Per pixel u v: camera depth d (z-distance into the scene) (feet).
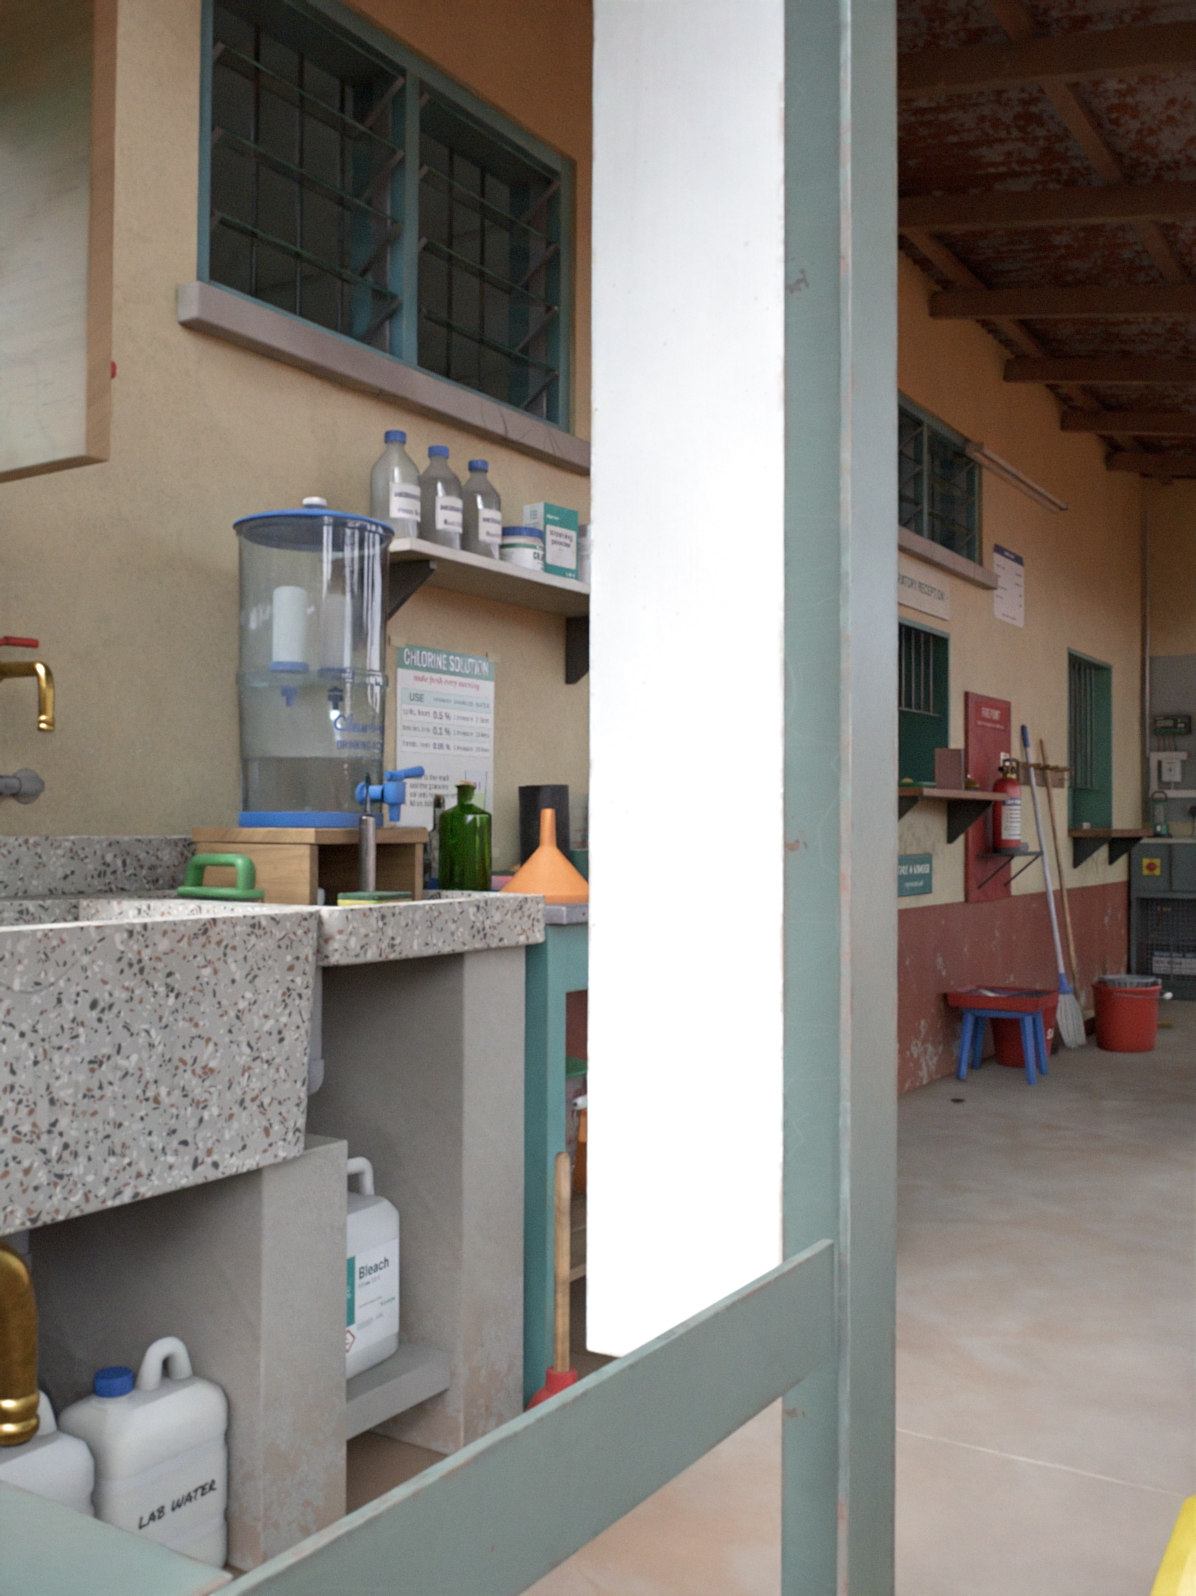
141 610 7.244
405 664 8.942
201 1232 5.848
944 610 17.206
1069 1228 10.663
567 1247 6.845
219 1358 5.780
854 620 1.829
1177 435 21.040
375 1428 7.001
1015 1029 17.768
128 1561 1.008
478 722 9.564
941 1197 11.557
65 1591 0.967
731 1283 2.059
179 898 6.991
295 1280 5.811
